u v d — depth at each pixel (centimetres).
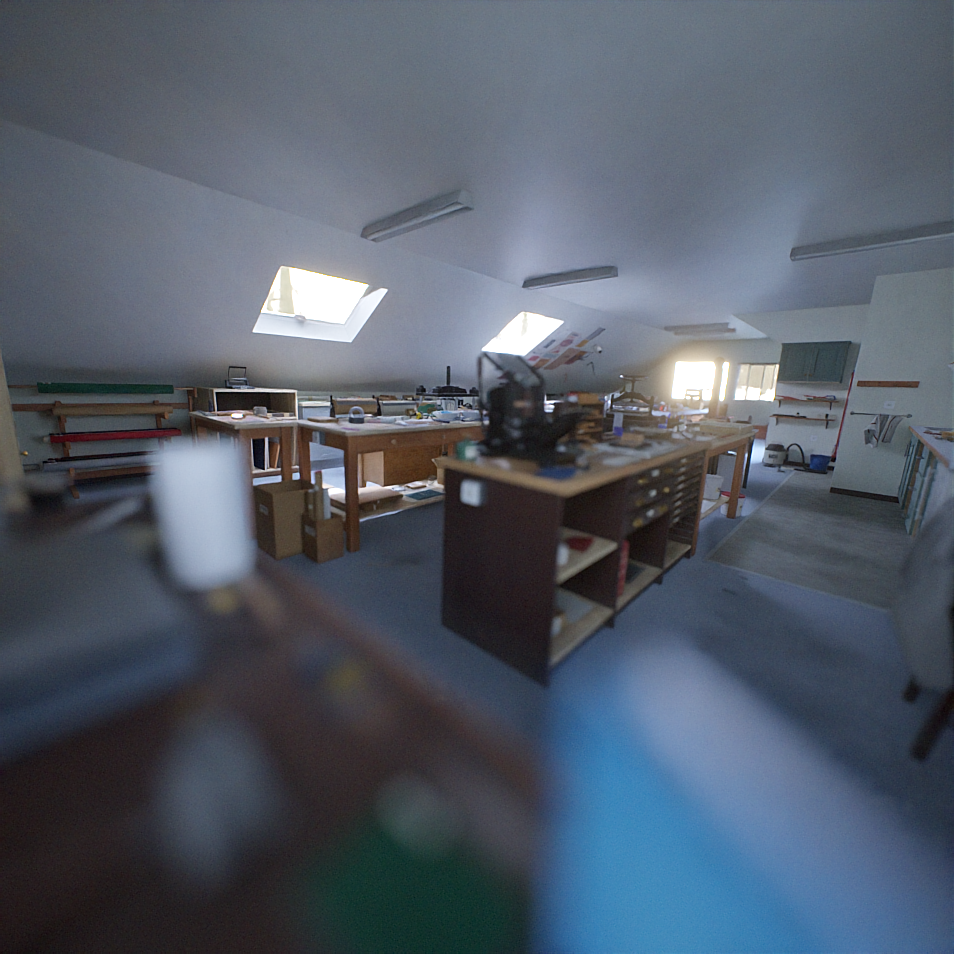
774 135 222.9
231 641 57.1
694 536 311.2
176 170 284.9
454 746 41.9
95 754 40.1
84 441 411.3
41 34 175.5
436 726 44.2
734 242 383.6
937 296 454.1
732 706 167.9
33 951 26.9
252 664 52.7
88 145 259.1
